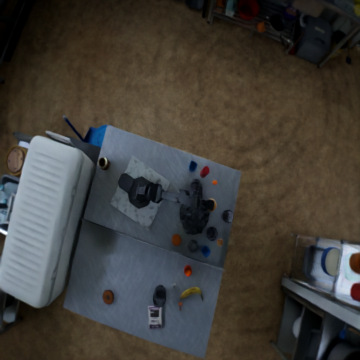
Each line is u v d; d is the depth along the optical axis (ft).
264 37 9.843
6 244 4.769
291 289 7.863
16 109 9.092
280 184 9.122
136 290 5.691
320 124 9.483
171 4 9.860
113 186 5.958
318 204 9.088
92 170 6.119
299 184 9.151
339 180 9.238
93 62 9.425
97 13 9.698
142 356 8.217
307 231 8.949
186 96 9.392
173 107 9.321
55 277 5.061
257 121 9.382
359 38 9.283
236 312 8.515
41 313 8.240
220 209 5.988
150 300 5.676
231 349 8.352
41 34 9.512
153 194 4.574
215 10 9.228
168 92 9.385
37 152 4.994
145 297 5.679
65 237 5.188
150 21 9.726
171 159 6.090
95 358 8.139
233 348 8.358
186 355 8.277
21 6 9.032
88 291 5.643
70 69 9.360
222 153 9.179
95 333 8.247
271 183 9.114
